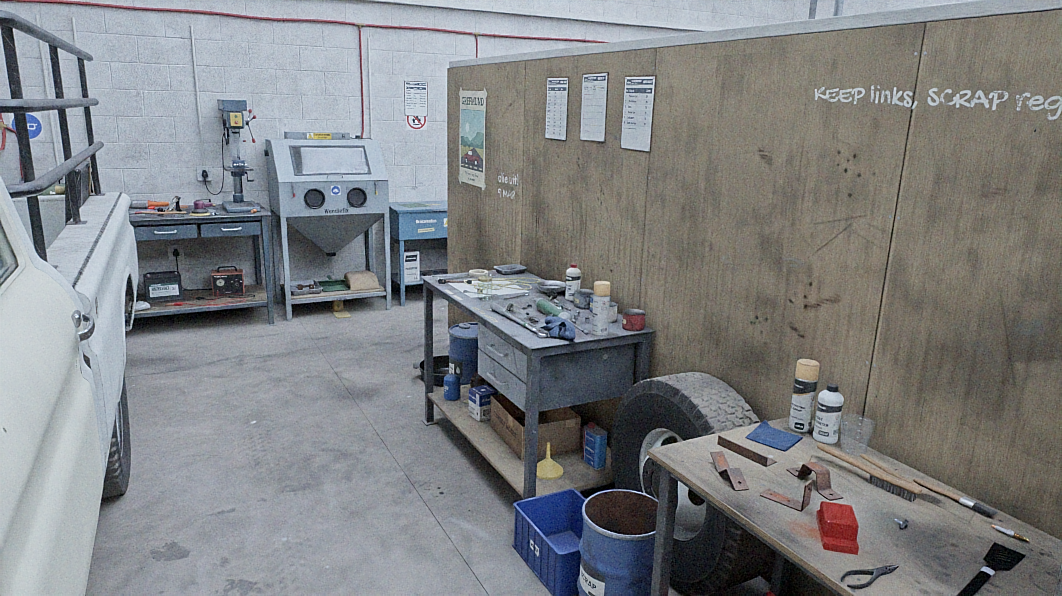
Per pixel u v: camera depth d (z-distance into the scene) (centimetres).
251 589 266.2
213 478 343.2
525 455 295.0
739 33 249.5
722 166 262.5
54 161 543.1
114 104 551.7
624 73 310.5
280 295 636.1
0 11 182.4
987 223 180.5
